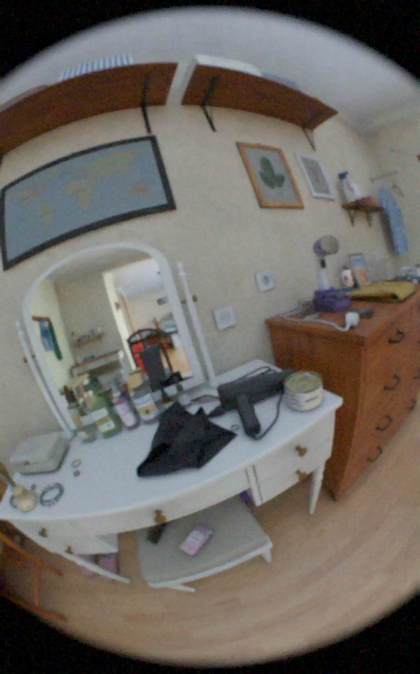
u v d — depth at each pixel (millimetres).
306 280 922
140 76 286
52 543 249
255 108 624
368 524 437
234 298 808
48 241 522
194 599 326
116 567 473
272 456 410
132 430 574
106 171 544
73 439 564
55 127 375
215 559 327
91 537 292
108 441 533
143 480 368
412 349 642
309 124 735
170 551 365
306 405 446
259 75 371
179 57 339
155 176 613
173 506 347
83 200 543
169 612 243
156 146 571
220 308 780
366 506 535
